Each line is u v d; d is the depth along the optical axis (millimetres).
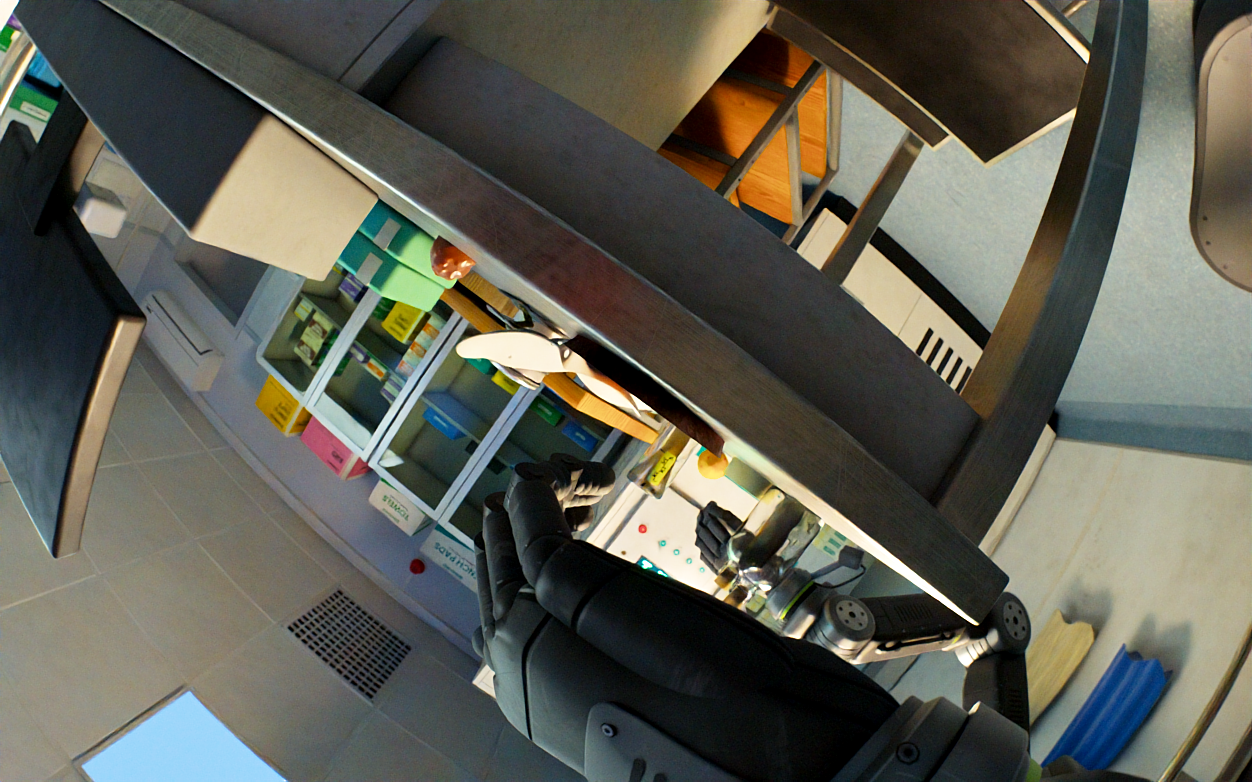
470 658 2607
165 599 1425
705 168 867
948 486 205
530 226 187
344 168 294
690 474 1369
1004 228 953
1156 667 530
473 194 188
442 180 188
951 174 953
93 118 210
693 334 186
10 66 889
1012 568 1219
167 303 2536
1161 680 504
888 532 184
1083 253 197
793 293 214
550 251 187
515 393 2179
